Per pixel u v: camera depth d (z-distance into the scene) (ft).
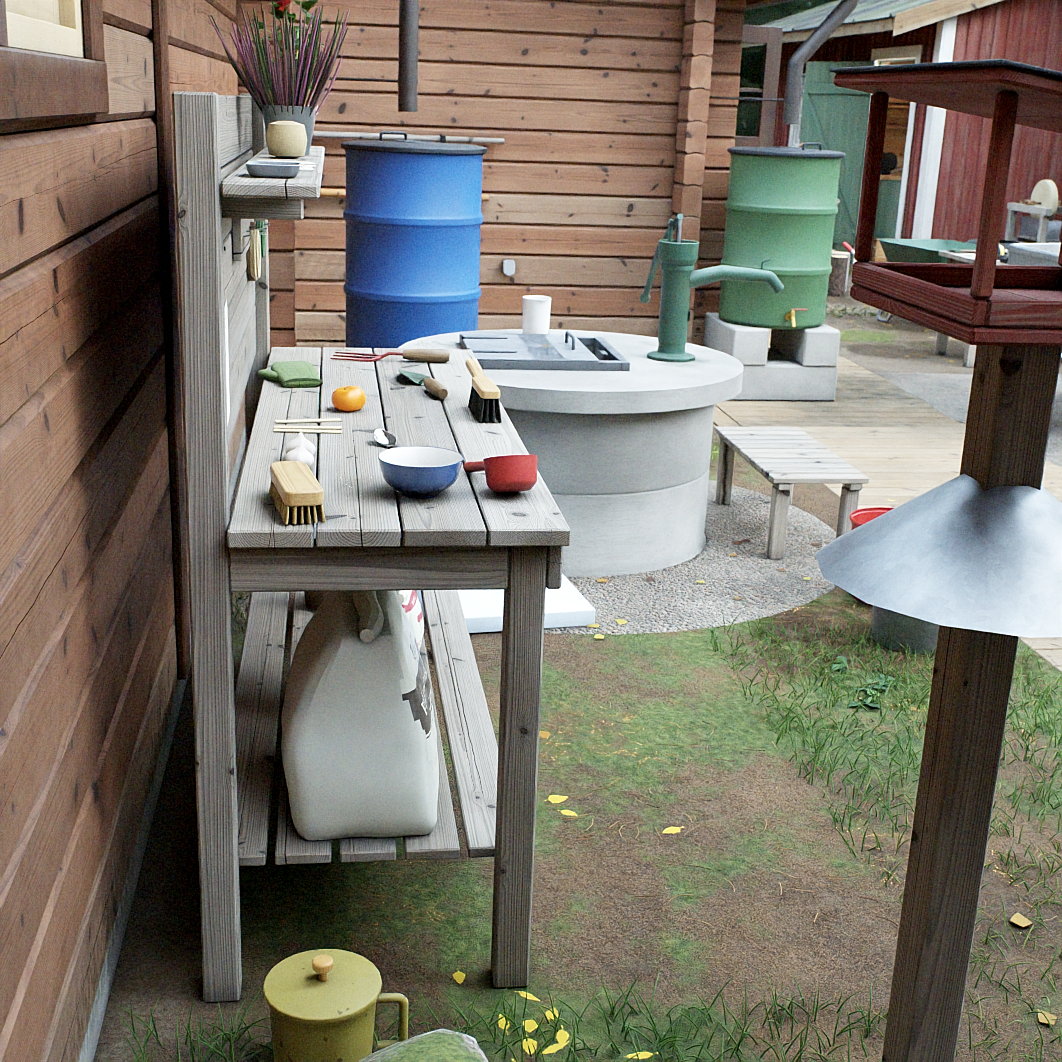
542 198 24.896
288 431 8.775
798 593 14.528
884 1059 6.098
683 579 14.813
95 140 7.327
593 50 24.264
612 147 24.797
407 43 18.542
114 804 7.888
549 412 14.302
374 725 7.694
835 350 24.107
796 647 12.609
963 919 5.702
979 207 41.932
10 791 5.352
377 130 24.174
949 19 40.055
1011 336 4.510
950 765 5.476
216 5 15.442
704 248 25.556
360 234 18.763
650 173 25.022
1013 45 40.633
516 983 7.875
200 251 6.466
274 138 8.724
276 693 9.715
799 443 16.879
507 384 14.101
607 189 25.004
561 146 24.673
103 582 7.535
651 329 25.871
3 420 5.258
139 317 8.977
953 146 41.276
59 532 6.327
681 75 24.517
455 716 9.462
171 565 10.710
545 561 7.152
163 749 10.168
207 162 6.354
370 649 7.605
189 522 6.838
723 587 14.617
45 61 5.729
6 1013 5.274
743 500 17.924
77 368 6.813
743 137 29.945
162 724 10.114
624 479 14.603
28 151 5.707
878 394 25.221
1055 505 5.165
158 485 9.927
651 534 14.957
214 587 6.952
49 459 6.109
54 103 5.913
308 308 24.915
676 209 24.905
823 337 24.009
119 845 8.067
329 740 7.662
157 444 9.878
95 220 7.318
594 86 24.445
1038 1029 7.576
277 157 8.964
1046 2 40.394
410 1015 7.562
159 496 9.982
